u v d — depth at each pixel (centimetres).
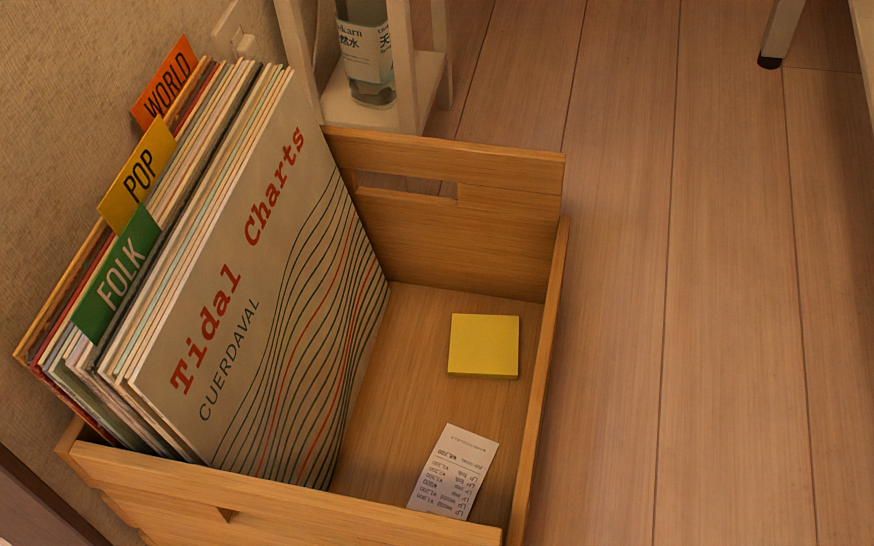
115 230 55.9
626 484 76.0
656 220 96.6
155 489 57.4
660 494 75.2
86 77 56.9
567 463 77.7
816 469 75.8
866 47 79.3
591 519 74.1
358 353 82.1
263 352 63.8
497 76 115.7
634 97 111.0
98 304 50.6
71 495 62.2
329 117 97.0
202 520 60.9
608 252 93.9
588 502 75.1
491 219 79.2
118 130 61.6
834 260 91.2
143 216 54.6
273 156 64.5
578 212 98.2
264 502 53.9
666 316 87.8
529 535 73.5
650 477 76.3
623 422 80.1
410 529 51.3
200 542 66.2
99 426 55.9
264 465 64.4
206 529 62.6
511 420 79.6
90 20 56.4
